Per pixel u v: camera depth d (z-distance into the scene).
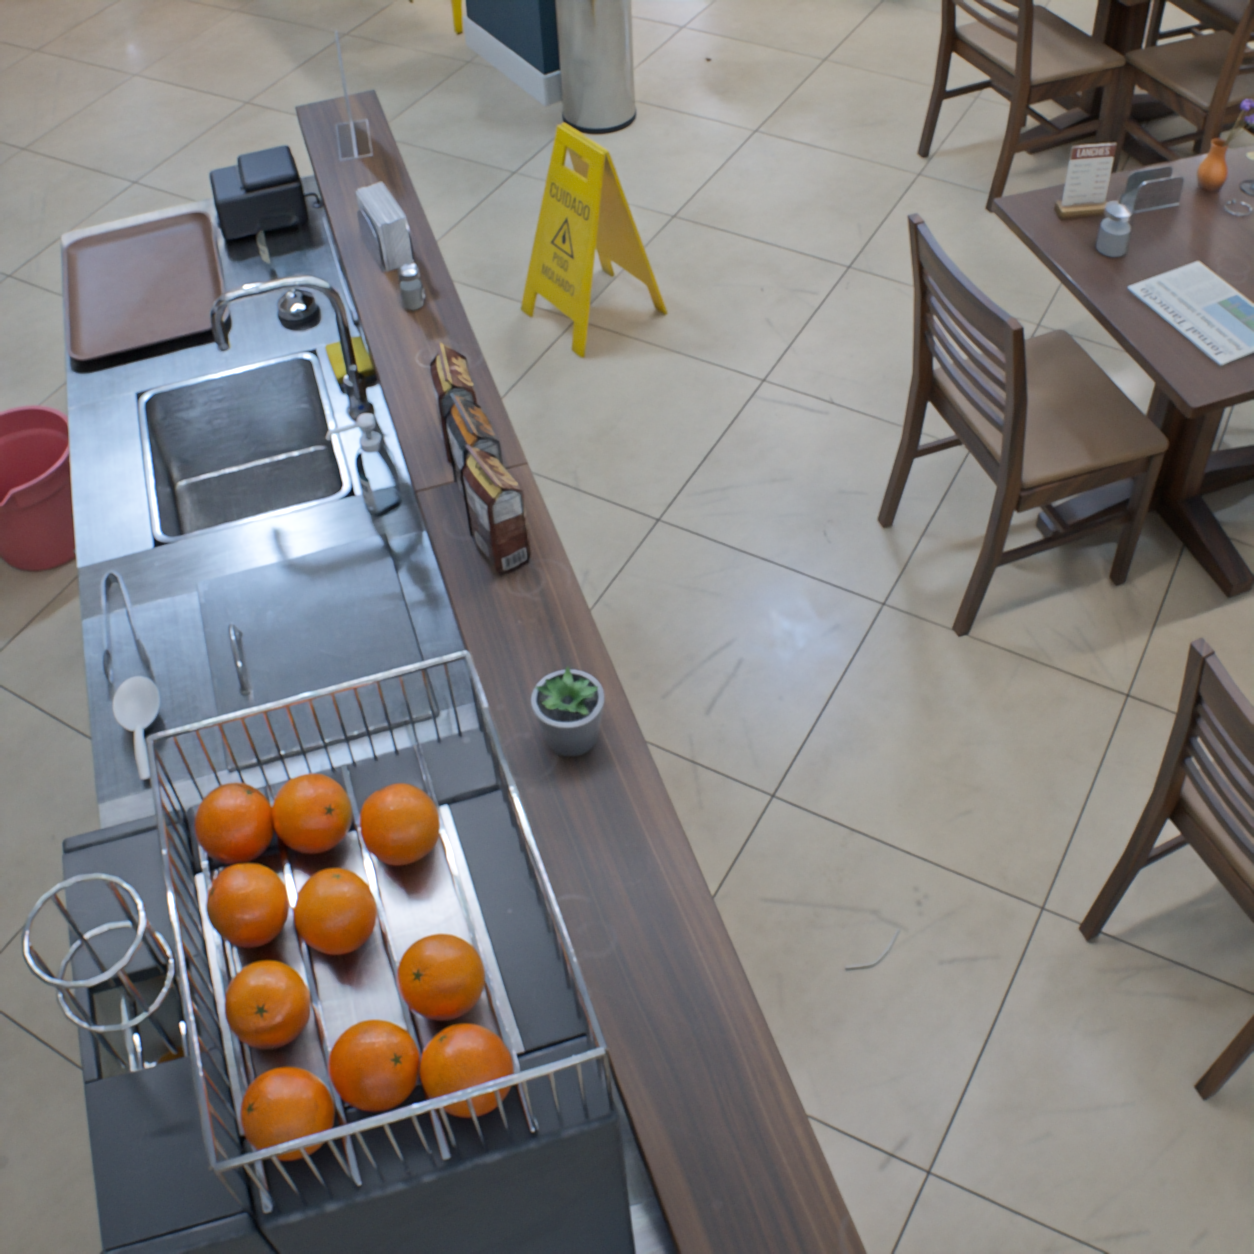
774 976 2.681
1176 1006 2.596
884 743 3.061
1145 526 3.496
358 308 2.429
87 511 2.344
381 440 2.448
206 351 2.641
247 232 2.892
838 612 3.328
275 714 2.024
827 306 4.152
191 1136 1.107
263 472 2.733
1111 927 2.723
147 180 4.782
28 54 5.549
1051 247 3.067
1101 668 3.185
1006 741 3.053
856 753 3.045
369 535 2.288
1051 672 3.182
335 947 1.191
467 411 1.986
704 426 3.795
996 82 4.346
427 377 2.291
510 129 4.920
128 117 5.112
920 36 5.368
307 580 2.207
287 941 1.236
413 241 2.567
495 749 1.235
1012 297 4.170
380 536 2.271
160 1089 1.136
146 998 1.296
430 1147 1.102
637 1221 1.519
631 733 1.789
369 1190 1.077
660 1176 1.390
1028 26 4.035
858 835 2.900
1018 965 2.678
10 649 3.299
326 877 1.205
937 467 3.664
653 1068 1.474
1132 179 3.157
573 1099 1.130
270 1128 1.050
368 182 2.716
